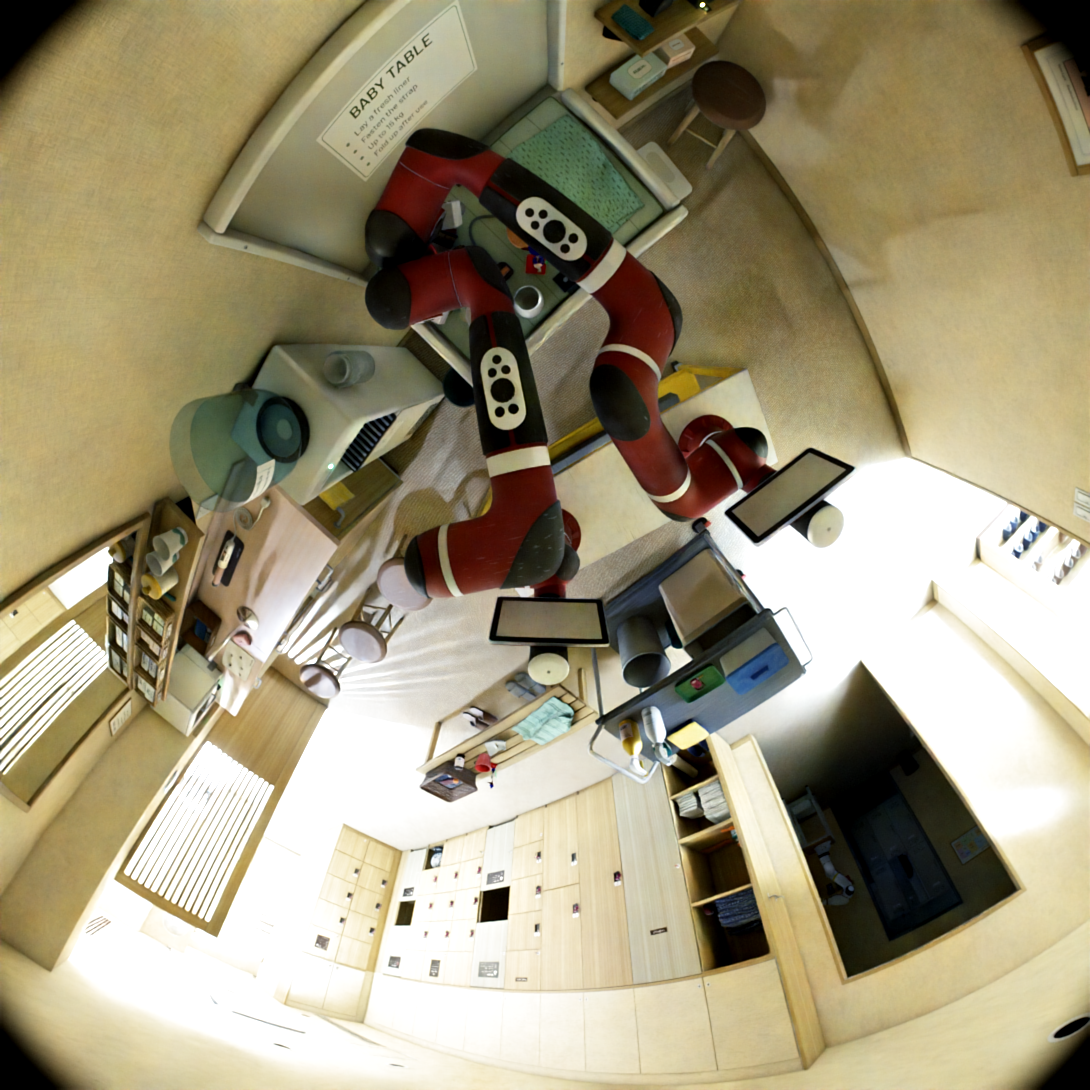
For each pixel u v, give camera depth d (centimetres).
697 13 37.2
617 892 227.1
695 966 151.7
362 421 87.8
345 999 245.3
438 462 186.2
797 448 178.2
